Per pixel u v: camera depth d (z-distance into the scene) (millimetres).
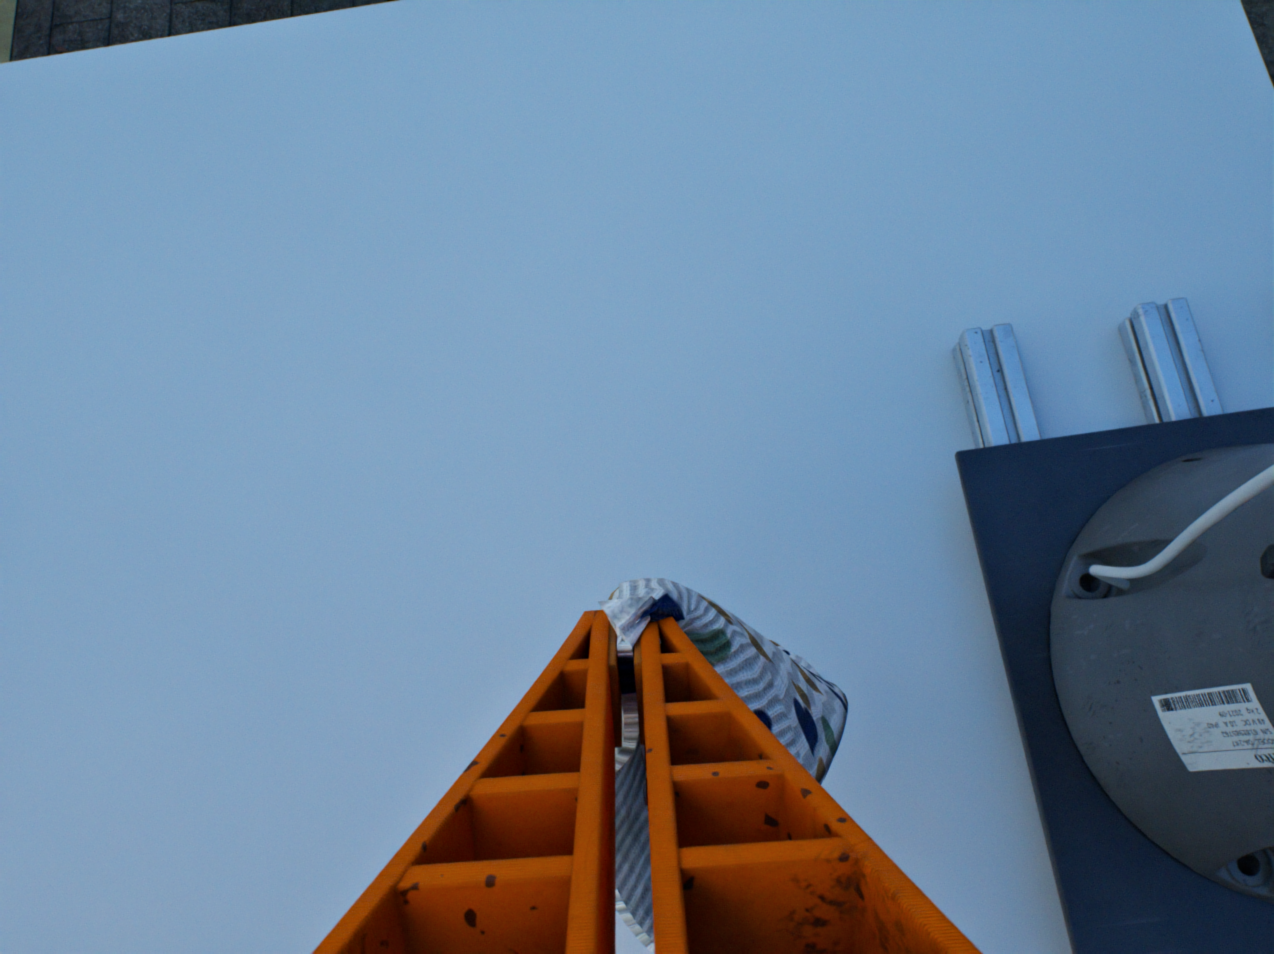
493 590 603
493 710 581
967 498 560
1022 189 655
